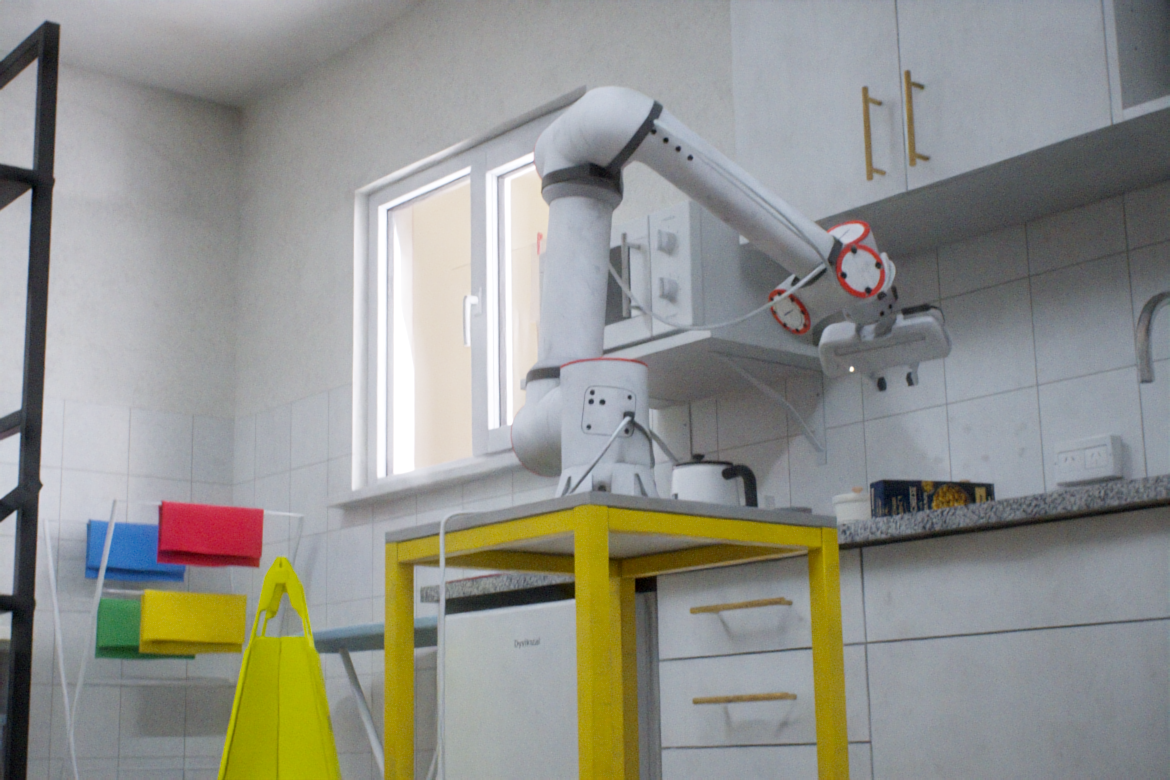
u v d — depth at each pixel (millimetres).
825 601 2252
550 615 3125
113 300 5165
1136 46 2752
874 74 3094
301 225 5185
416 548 2306
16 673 1241
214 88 5399
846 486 3445
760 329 3400
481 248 4516
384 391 4864
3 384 4909
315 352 5038
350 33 5014
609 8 4193
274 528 5096
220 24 4938
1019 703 2394
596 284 2504
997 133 2872
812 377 3549
